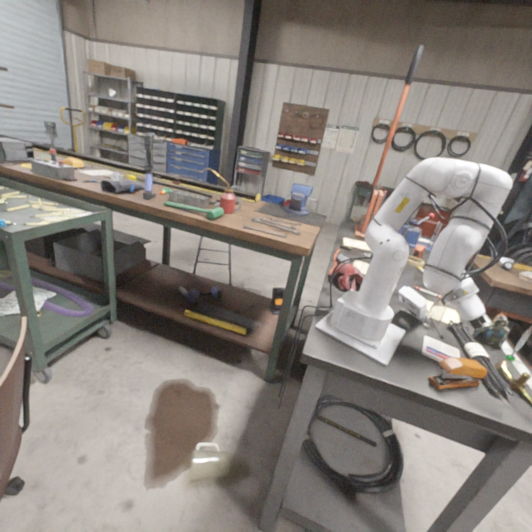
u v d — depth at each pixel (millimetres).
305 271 2095
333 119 5006
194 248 3401
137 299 1913
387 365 706
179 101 5432
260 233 1414
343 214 5502
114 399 1467
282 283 2962
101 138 6554
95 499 1083
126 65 5830
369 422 1357
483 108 4334
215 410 1508
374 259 723
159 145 5633
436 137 4622
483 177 614
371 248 760
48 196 1650
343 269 1057
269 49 5047
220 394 1605
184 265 2963
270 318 1972
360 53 4663
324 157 5262
